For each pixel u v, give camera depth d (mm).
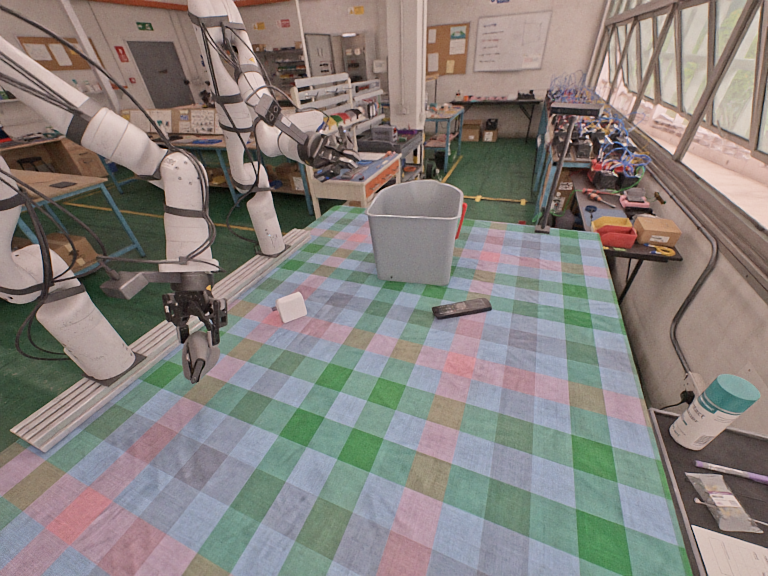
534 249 1270
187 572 508
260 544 533
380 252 1061
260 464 639
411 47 3385
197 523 562
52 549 543
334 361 848
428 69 6772
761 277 1150
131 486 618
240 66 765
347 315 999
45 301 636
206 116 4395
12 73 429
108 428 722
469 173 5096
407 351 864
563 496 568
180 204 558
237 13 781
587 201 2181
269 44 7619
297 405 745
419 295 1064
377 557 511
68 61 5763
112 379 776
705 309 1420
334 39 6756
